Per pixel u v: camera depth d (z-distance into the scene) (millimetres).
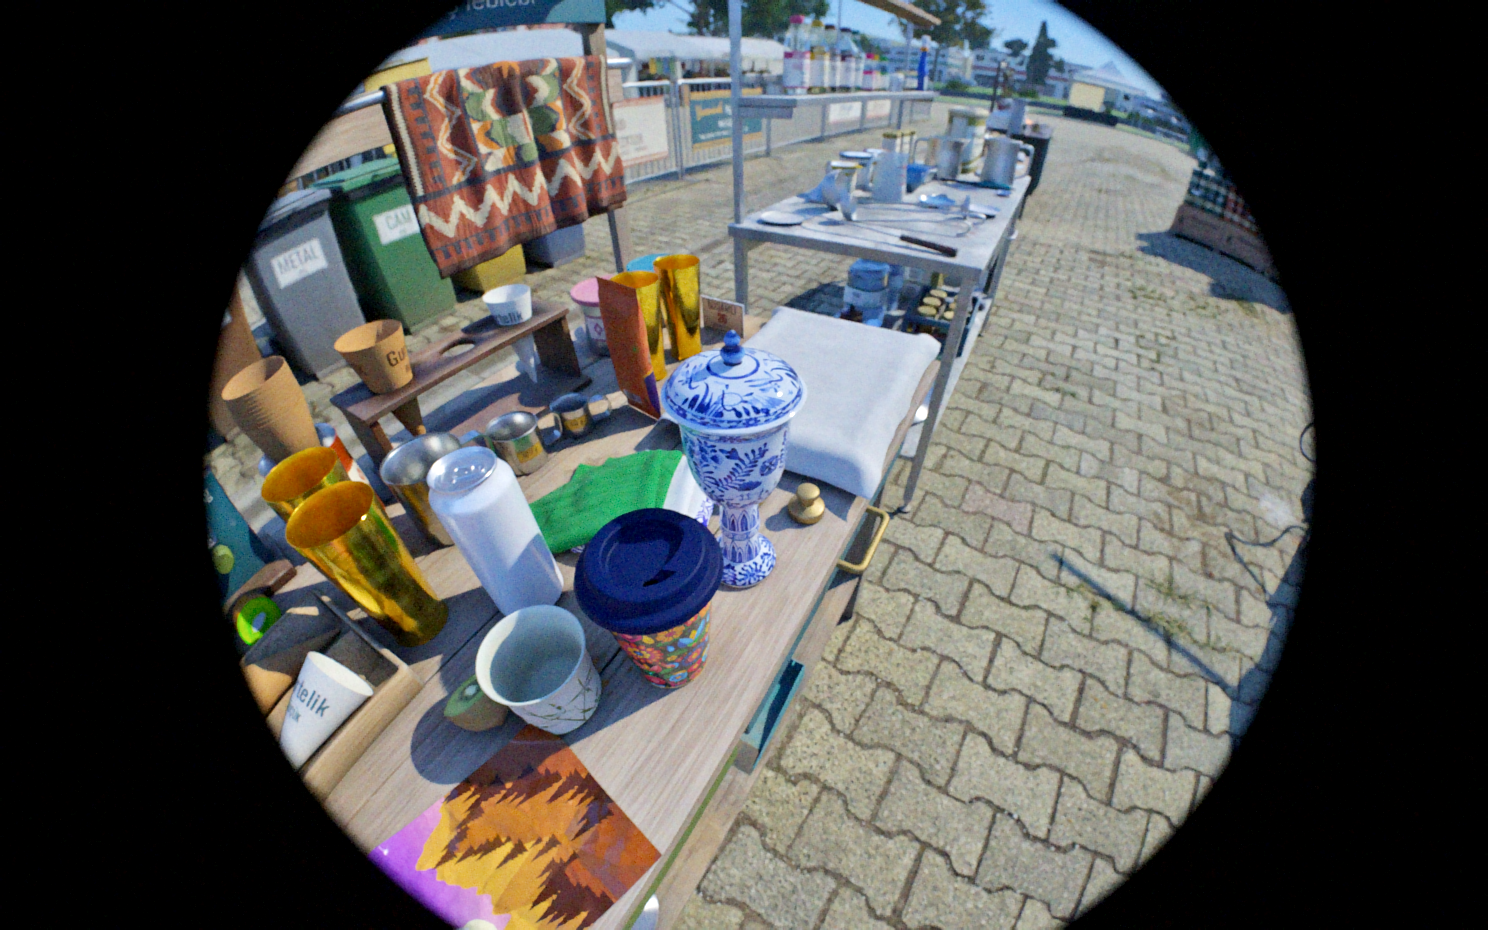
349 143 459
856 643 1210
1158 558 1390
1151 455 1765
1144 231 4519
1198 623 1209
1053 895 771
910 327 2058
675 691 397
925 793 944
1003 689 1110
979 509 1559
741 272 1314
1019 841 861
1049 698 1086
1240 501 1566
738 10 920
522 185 595
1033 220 4478
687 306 751
